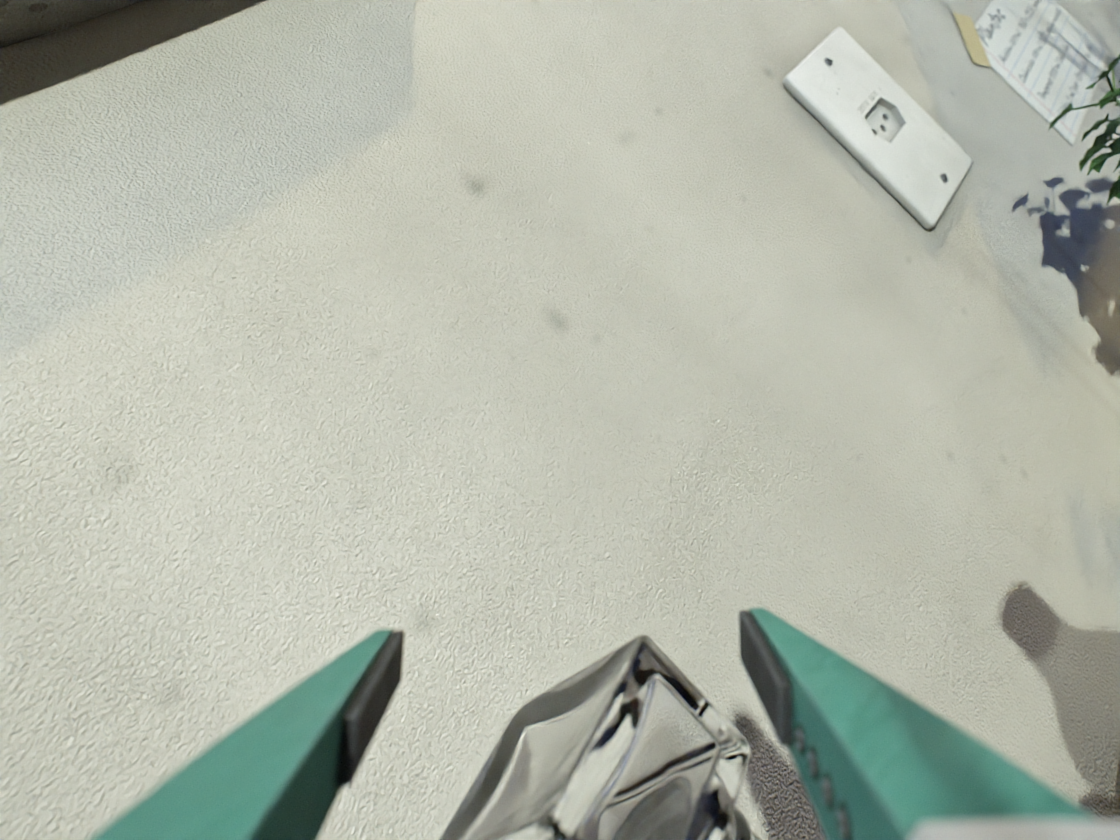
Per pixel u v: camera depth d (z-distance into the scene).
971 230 0.497
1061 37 0.672
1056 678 0.371
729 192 0.416
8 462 0.237
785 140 0.455
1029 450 0.431
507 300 0.328
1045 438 0.441
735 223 0.408
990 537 0.391
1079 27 0.696
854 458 0.374
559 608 0.284
